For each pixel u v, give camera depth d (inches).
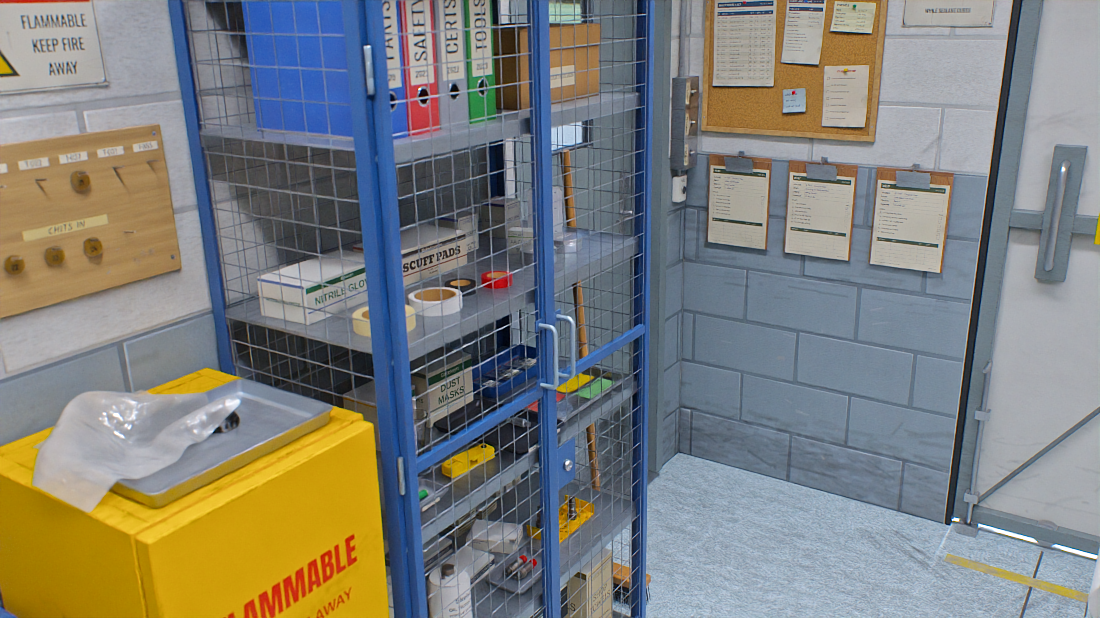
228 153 70.87
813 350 132.51
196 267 70.14
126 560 50.87
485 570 87.25
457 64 65.81
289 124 64.50
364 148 57.91
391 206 58.99
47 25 58.46
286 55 62.82
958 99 113.47
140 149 64.28
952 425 124.72
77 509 52.40
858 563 120.86
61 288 61.33
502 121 67.49
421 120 63.69
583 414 86.40
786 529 128.55
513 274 79.26
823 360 132.10
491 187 97.10
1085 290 113.47
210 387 67.91
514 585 85.73
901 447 129.40
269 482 55.41
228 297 71.93
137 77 63.96
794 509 133.36
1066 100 109.15
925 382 125.09
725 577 118.47
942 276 120.09
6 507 57.36
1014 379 120.73
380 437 64.59
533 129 70.93
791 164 126.28
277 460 57.44
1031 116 111.53
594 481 108.77
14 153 57.59
